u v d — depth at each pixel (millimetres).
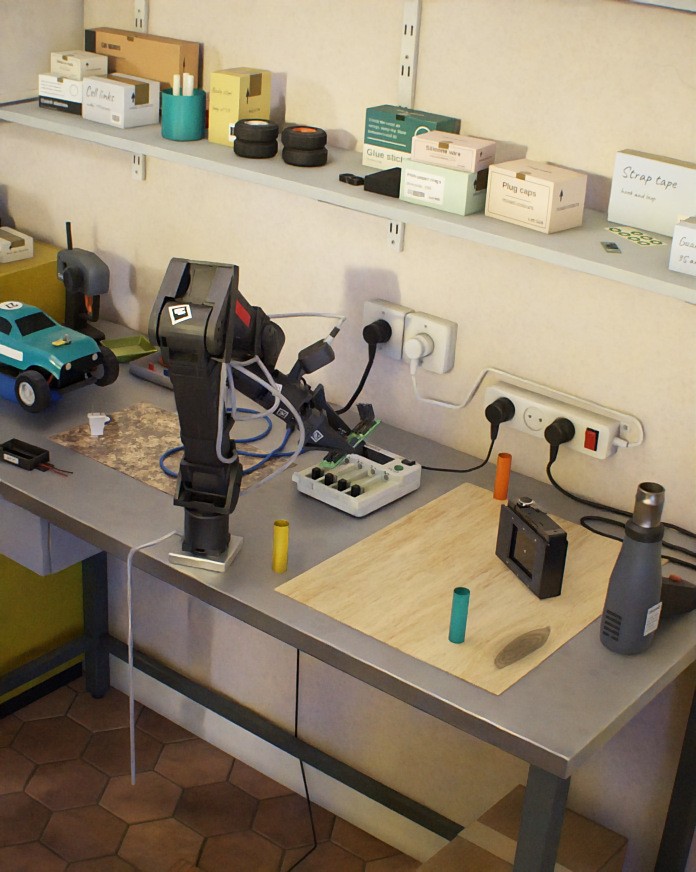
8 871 2567
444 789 2588
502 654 1754
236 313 1824
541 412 2158
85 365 2301
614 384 2102
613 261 1782
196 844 2681
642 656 1771
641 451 2107
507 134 2088
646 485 1724
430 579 1914
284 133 2128
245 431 2324
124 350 2609
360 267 2344
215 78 2207
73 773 2852
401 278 2297
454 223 1895
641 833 2323
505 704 1659
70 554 2185
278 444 2286
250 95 2217
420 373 2331
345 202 2000
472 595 1882
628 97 1944
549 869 1708
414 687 1685
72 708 3058
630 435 2111
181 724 3020
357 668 1737
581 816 2181
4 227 2761
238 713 2801
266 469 2196
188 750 2952
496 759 2482
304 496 2123
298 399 2009
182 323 1690
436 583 1905
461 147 1910
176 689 2904
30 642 2986
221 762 2922
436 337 2242
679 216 1890
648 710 2240
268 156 2171
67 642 2991
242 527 2022
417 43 2132
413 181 1964
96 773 2858
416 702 1690
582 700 1675
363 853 2689
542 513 1899
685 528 2097
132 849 2653
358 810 2740
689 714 2100
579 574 1950
